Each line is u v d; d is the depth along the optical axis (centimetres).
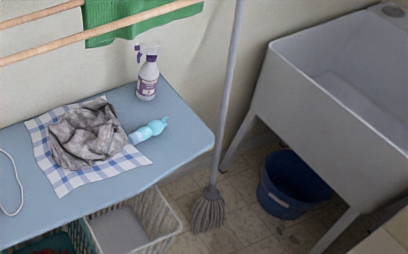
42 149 118.0
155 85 122.1
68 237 185.8
